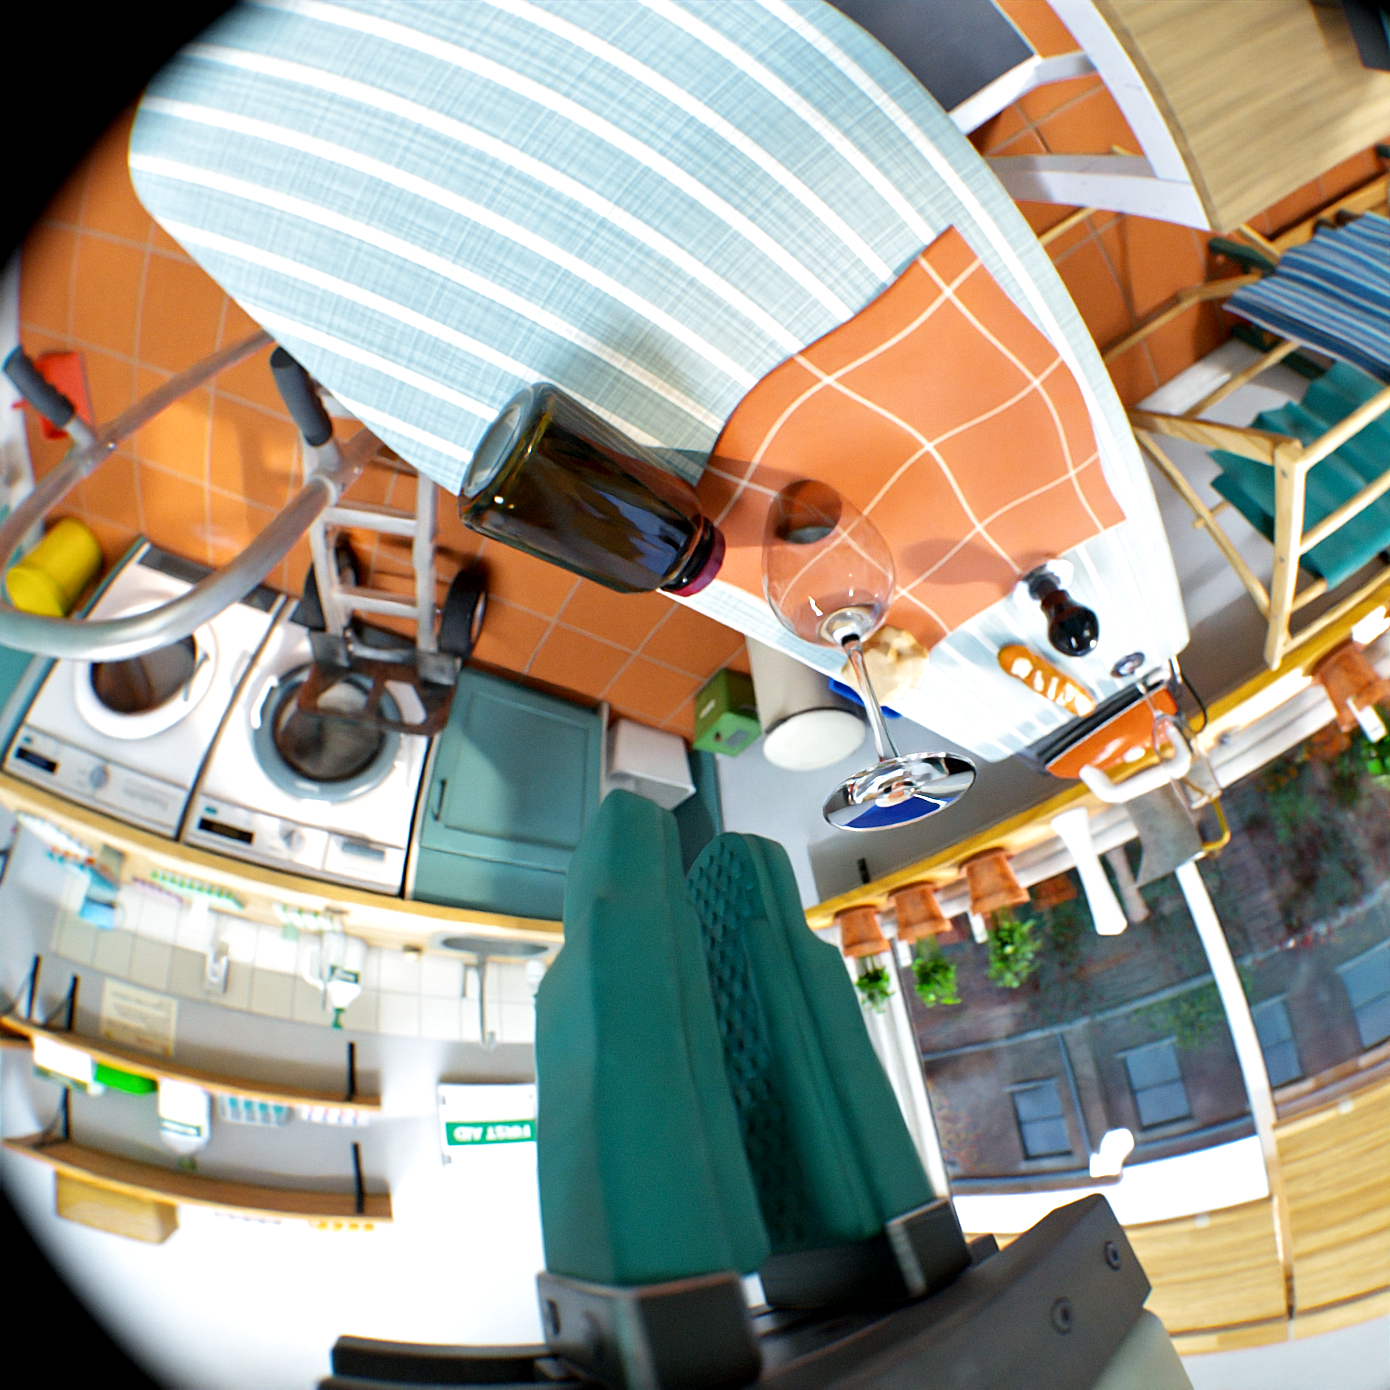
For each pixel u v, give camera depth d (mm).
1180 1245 452
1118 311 825
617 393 233
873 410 272
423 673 1094
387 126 62
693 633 1597
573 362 209
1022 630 491
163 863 506
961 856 981
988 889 935
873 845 1392
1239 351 827
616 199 140
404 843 1017
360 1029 1003
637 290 185
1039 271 195
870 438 290
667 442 267
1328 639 545
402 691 1194
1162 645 567
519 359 198
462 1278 702
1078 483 337
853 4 193
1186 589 924
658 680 1756
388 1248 621
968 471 321
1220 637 847
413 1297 552
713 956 80
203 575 743
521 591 1287
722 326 213
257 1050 706
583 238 153
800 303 208
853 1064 58
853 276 198
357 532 944
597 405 235
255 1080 650
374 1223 563
